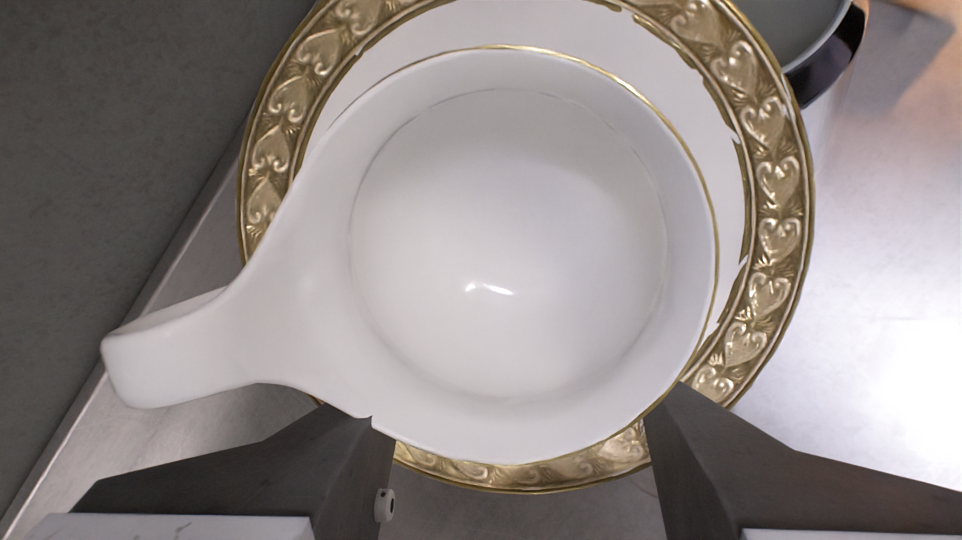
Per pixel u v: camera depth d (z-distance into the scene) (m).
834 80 0.147
